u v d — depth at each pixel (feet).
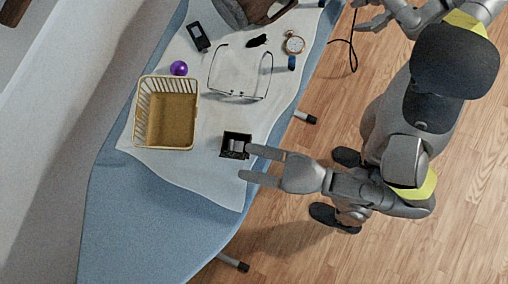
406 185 3.724
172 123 4.444
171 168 4.370
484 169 7.175
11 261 4.944
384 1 4.270
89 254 4.236
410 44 7.634
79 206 5.789
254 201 7.192
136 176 4.369
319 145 7.339
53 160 4.864
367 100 7.464
